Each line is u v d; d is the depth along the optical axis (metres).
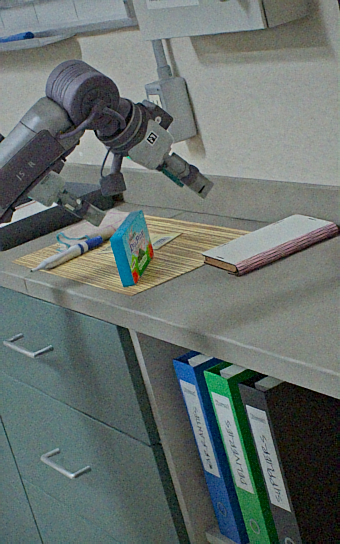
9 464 2.466
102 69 2.198
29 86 2.514
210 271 1.705
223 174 1.969
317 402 1.558
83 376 1.899
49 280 1.886
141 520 1.920
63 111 1.365
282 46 1.696
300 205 1.780
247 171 1.902
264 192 1.851
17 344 2.126
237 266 1.639
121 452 1.881
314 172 1.745
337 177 1.701
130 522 1.968
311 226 1.720
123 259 1.713
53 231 2.213
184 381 1.696
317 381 1.276
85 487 2.100
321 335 1.351
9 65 2.564
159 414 1.743
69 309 1.847
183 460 1.775
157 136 1.445
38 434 2.220
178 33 1.762
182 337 1.519
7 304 2.090
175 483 1.787
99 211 1.841
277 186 1.814
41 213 2.193
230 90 1.855
